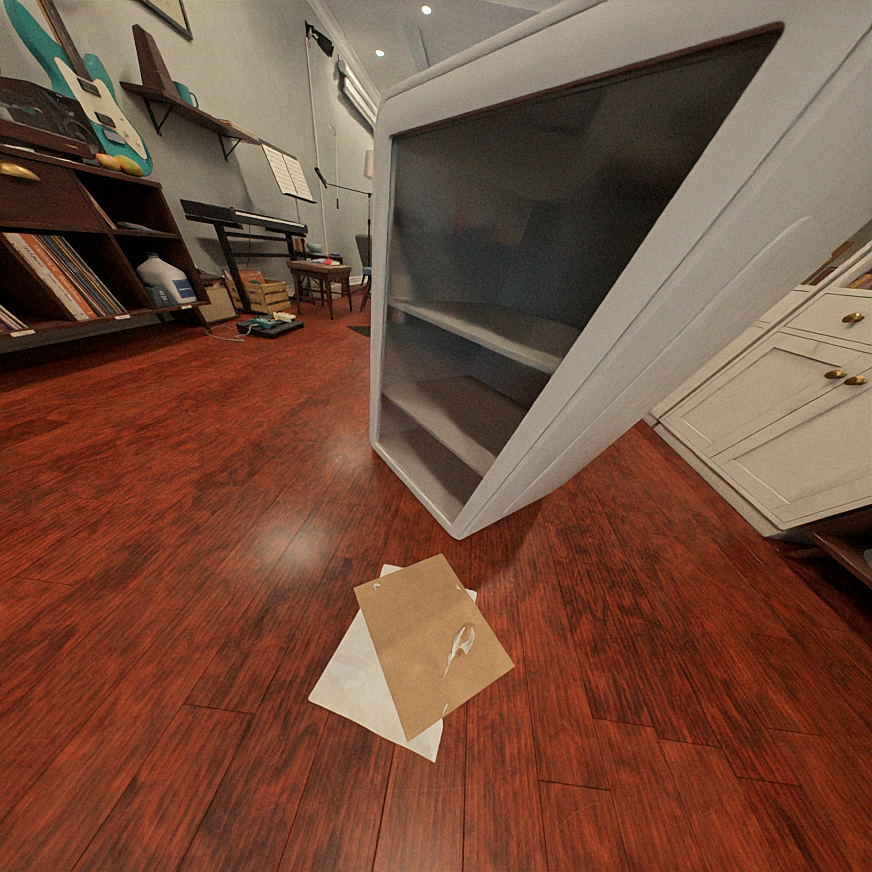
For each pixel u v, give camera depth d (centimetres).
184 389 108.0
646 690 48.8
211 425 92.1
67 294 98.1
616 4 17.1
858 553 69.1
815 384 83.0
